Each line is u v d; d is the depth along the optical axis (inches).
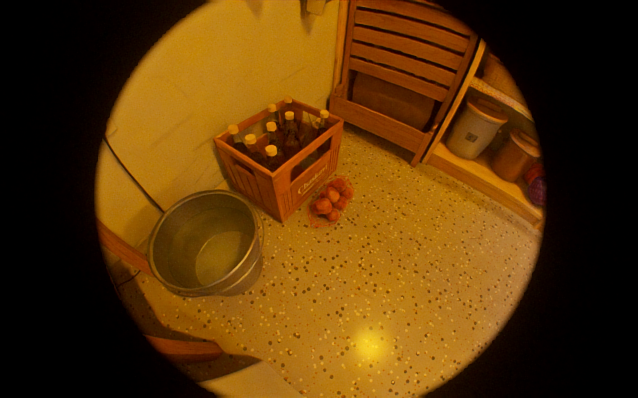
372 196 35.47
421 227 31.86
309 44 31.81
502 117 29.91
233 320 22.60
